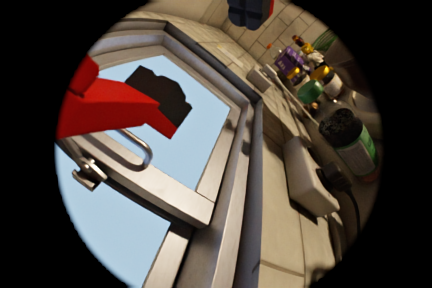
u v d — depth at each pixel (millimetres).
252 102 418
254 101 419
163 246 153
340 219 234
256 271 101
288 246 133
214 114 324
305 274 123
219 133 288
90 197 142
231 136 296
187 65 369
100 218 137
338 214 241
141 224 160
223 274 109
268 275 101
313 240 164
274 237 129
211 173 206
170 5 348
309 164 191
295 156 220
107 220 141
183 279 131
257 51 958
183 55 361
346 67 205
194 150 224
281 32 849
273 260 113
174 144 207
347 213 240
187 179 187
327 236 192
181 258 156
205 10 550
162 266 140
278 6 750
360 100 275
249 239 130
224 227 137
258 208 147
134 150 165
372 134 251
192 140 234
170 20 346
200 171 208
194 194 171
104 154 133
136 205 168
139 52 271
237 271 115
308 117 505
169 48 356
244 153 234
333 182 176
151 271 131
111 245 129
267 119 317
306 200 177
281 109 479
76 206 127
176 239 165
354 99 293
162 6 325
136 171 145
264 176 178
